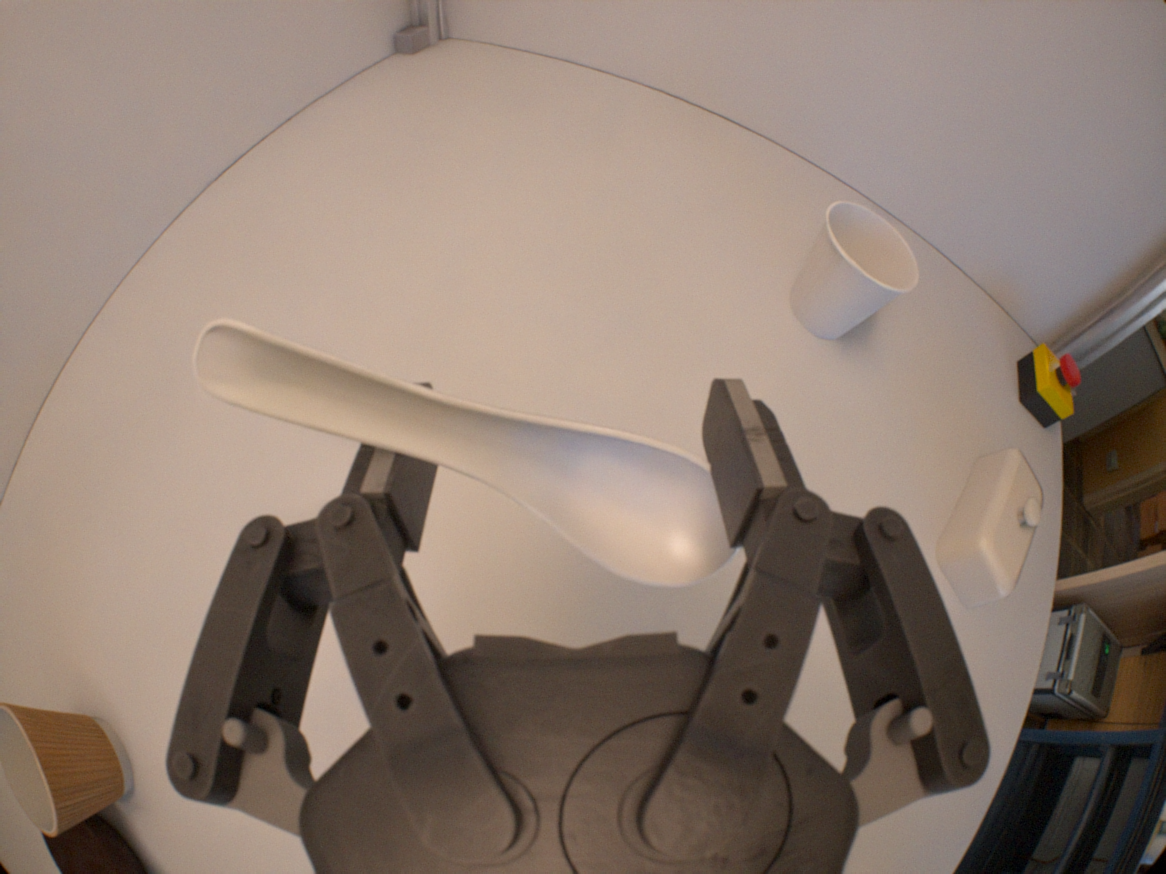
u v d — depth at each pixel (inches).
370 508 3.14
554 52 19.25
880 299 10.95
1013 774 28.75
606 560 4.81
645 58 17.55
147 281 12.52
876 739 2.03
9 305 6.74
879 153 15.36
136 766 6.33
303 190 14.51
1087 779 19.58
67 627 7.39
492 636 2.56
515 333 12.77
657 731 2.09
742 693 2.11
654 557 5.14
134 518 9.43
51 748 3.38
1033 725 36.92
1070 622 29.93
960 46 8.59
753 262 14.75
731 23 13.87
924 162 14.15
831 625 3.28
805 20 11.98
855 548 3.05
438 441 3.83
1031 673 9.82
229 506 10.13
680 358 12.97
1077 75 5.29
